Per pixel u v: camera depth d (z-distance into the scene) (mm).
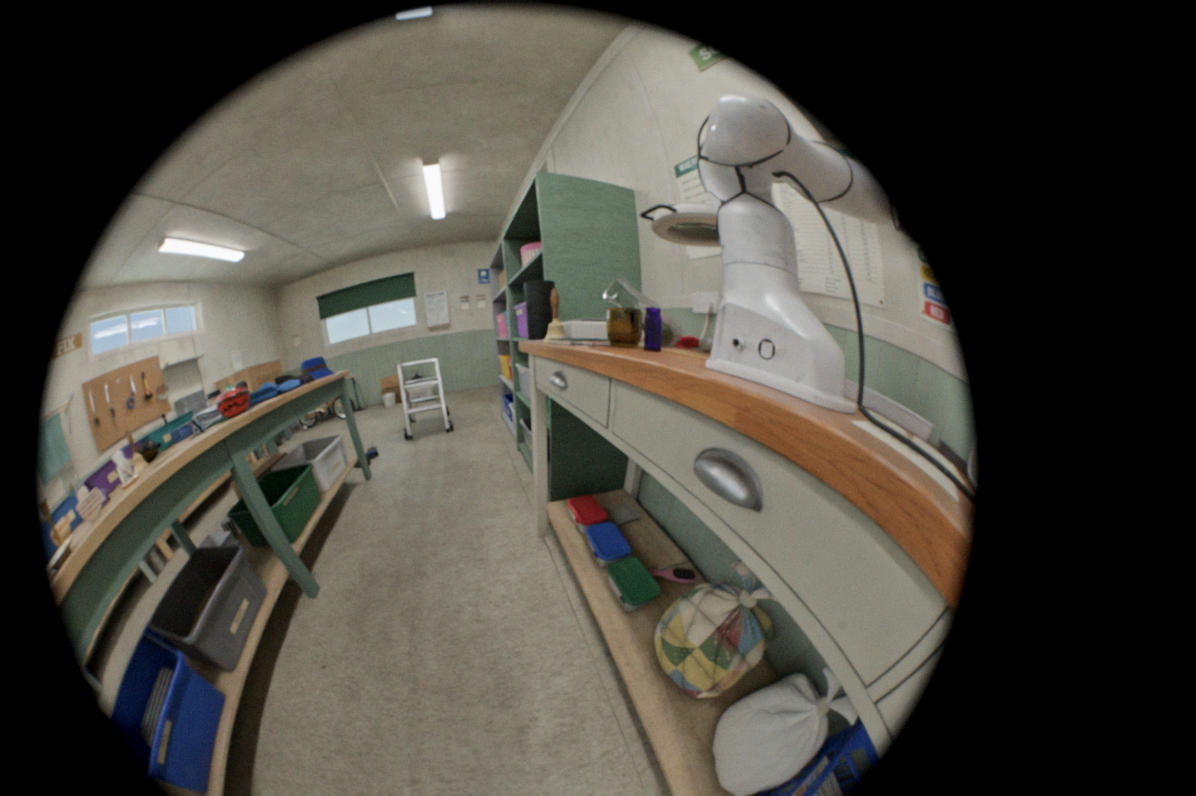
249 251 1445
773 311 159
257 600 686
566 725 558
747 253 160
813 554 120
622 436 432
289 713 497
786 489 151
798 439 116
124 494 189
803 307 137
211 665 400
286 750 369
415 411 2566
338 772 368
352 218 1825
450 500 1648
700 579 778
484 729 564
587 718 567
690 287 676
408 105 499
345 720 537
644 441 371
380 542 1331
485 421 2957
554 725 562
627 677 548
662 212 303
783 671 395
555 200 710
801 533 135
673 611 538
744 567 394
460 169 1393
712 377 195
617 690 630
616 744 475
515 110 671
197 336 1578
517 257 1480
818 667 273
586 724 551
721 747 261
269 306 2962
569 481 1354
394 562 1202
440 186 1583
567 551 999
